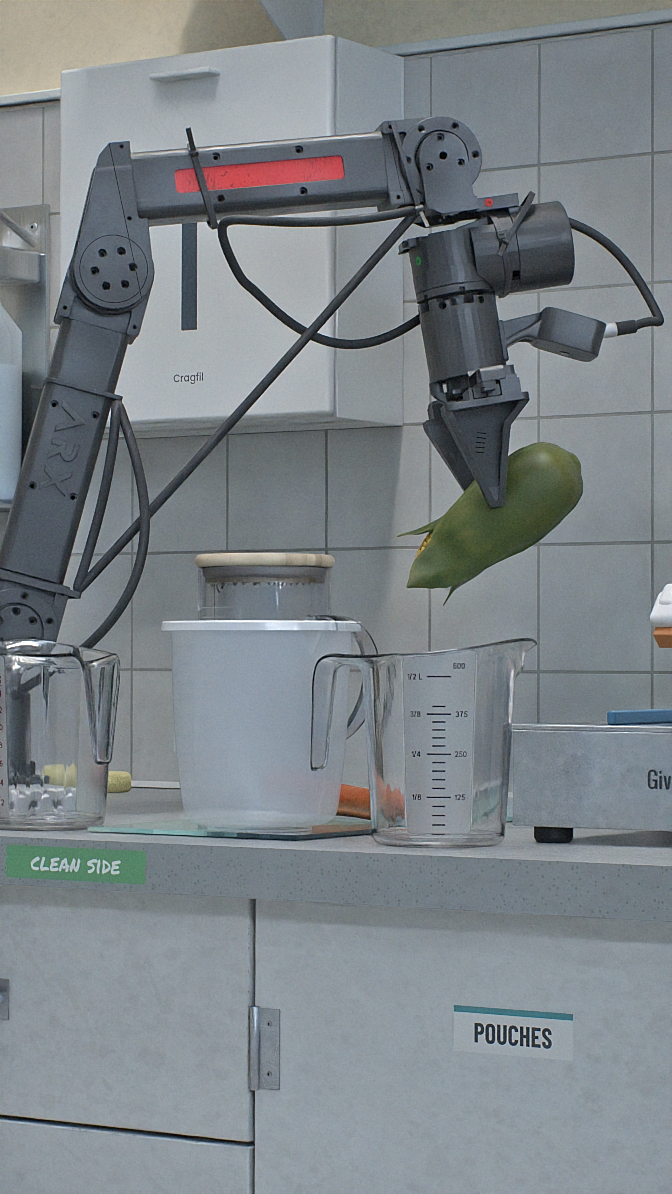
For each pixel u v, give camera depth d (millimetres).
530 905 1645
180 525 2537
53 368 2111
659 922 1634
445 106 2400
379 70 2390
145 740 2553
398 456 2418
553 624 2337
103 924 1844
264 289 2359
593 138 2325
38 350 2617
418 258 2160
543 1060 1673
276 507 2483
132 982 1831
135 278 2102
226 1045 1792
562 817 1786
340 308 2339
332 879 1716
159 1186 1817
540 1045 1673
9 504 2568
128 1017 1832
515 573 2357
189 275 2399
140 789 2521
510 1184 1683
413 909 1721
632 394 2303
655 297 2293
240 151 2131
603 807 1771
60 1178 1859
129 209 2102
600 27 2315
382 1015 1731
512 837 1853
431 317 2156
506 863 1653
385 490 2425
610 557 2311
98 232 2099
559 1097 1667
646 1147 1636
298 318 2341
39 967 1871
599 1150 1652
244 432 2491
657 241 2293
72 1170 1854
